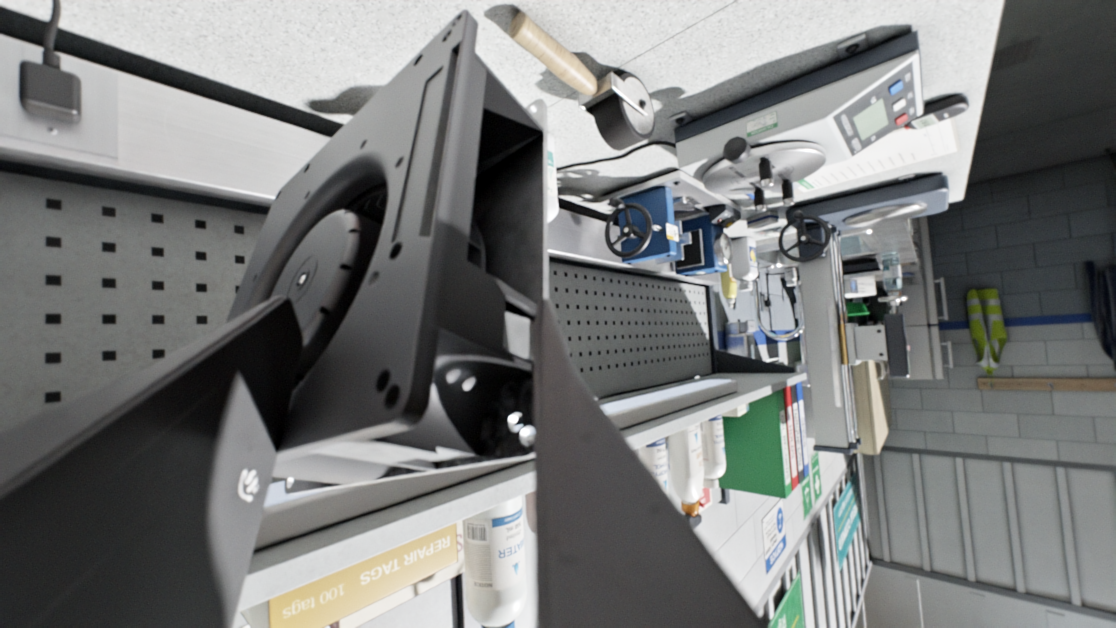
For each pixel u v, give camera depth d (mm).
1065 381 3448
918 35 491
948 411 3926
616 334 1152
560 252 918
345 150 144
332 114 604
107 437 58
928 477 4040
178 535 69
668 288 1400
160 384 65
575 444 54
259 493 86
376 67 511
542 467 51
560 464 51
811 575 2656
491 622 470
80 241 436
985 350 3648
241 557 82
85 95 403
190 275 499
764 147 607
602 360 1095
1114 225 3300
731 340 1786
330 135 663
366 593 351
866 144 655
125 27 431
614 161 814
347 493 352
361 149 133
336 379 86
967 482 3863
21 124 373
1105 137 3009
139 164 433
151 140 441
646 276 1363
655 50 510
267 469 88
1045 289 3535
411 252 86
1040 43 1942
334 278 109
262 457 86
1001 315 3621
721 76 568
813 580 2648
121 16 417
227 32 445
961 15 482
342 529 337
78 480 55
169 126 453
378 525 340
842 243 1925
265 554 300
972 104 679
